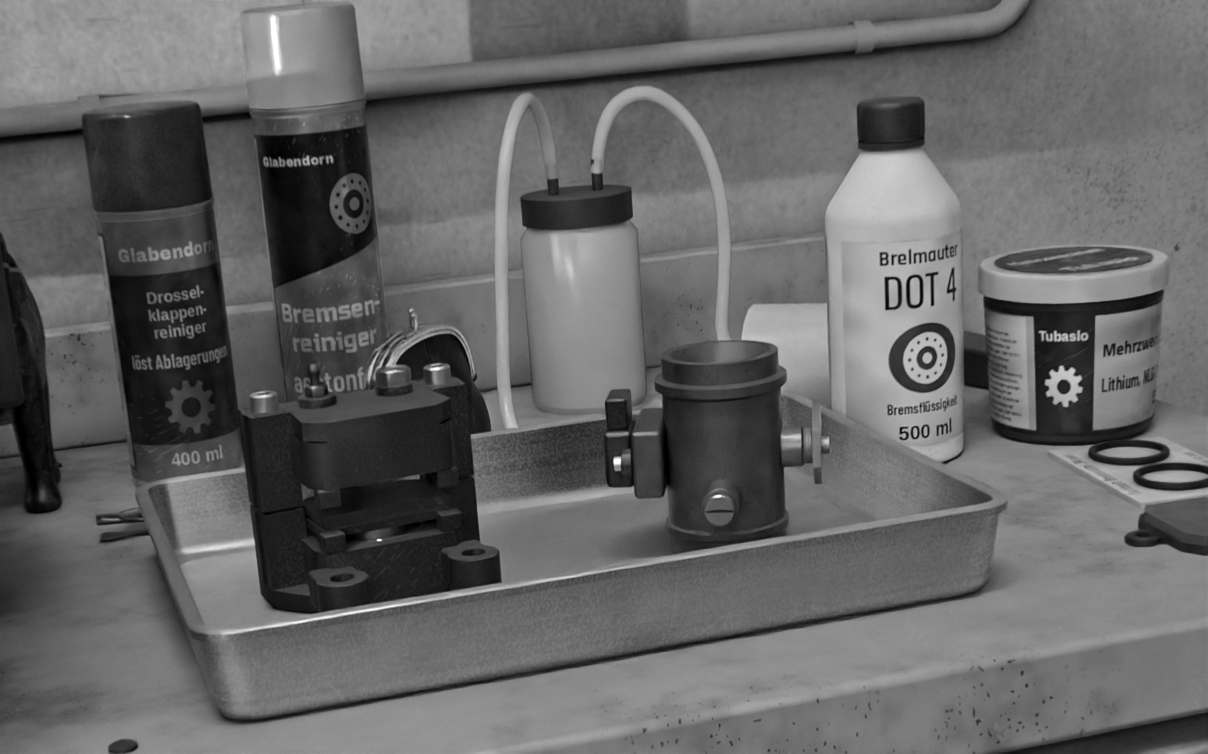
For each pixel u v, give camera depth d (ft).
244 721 2.609
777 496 3.038
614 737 2.491
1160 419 3.702
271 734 2.559
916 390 3.458
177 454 3.747
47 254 4.082
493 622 2.635
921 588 2.811
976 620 2.758
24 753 2.563
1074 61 4.606
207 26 4.047
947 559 2.805
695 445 2.986
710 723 2.523
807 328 3.782
